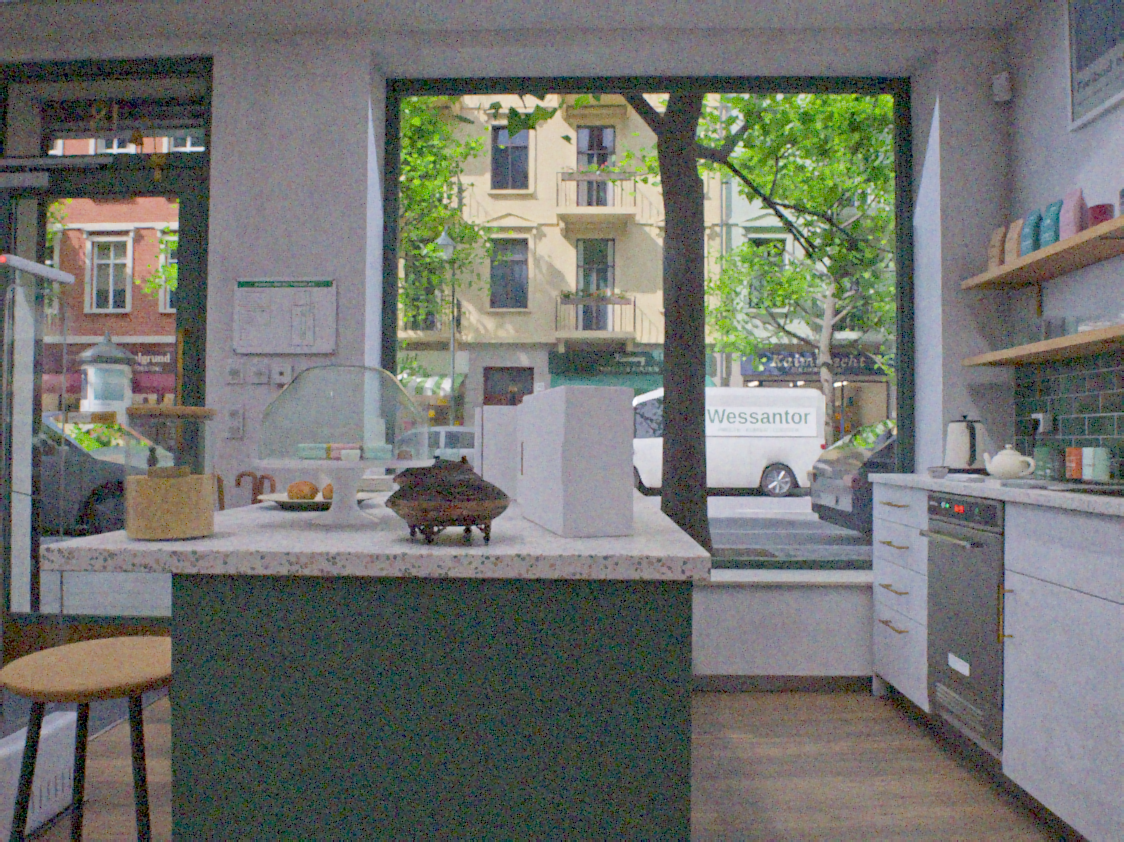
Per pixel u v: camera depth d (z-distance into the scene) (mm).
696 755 2541
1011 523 2137
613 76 3539
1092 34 2624
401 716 895
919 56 3311
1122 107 2510
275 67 3311
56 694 1178
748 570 3445
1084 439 2706
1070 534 1871
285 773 898
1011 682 2124
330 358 3281
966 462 2935
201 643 903
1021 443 3108
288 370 3245
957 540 2312
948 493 2495
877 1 3033
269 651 901
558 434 1058
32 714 1241
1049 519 1959
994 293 3203
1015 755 2095
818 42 3244
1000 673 2173
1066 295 2826
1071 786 1845
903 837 1998
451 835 890
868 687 3187
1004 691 2159
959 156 3218
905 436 3470
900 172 3498
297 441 3279
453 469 1526
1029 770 2026
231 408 3262
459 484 954
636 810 885
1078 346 2459
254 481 3216
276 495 1510
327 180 3295
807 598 3203
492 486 987
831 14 3135
